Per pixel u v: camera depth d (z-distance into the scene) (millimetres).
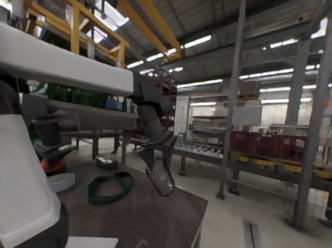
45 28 1126
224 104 5897
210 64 7419
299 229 1110
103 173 692
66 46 1368
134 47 6347
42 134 383
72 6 1196
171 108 366
